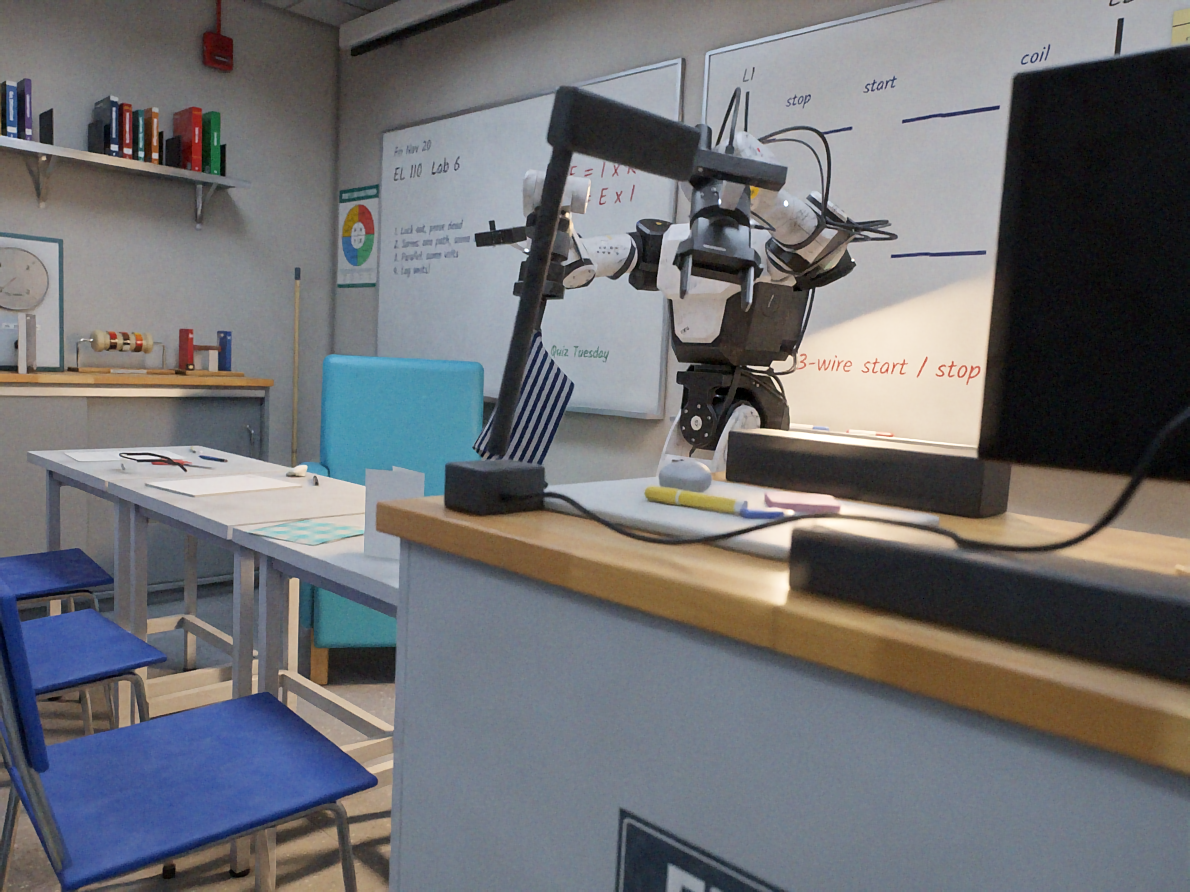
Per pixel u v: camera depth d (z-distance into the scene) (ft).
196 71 13.388
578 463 11.440
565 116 2.931
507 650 2.974
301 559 5.102
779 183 4.083
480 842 3.110
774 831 2.282
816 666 2.181
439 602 3.223
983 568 1.996
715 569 2.521
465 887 3.179
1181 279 2.197
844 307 8.786
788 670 2.236
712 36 9.790
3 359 11.461
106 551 11.893
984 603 1.998
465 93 12.719
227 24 13.631
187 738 4.790
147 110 12.444
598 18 10.928
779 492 3.813
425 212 13.395
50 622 6.539
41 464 8.422
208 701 7.763
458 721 3.171
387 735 7.013
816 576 2.284
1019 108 2.439
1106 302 2.311
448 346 13.130
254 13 13.898
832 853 2.170
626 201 10.669
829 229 5.025
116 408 11.793
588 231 11.113
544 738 2.865
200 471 7.991
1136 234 2.259
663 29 10.249
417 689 3.336
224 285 14.017
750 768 2.325
